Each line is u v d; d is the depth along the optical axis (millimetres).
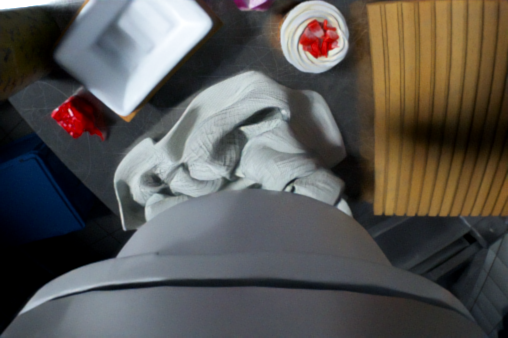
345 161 359
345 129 331
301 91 285
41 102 239
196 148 245
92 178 300
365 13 256
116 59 216
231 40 251
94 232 1462
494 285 747
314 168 254
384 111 298
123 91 225
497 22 195
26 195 903
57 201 949
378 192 374
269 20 246
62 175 963
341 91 302
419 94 271
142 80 218
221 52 255
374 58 265
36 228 996
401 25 237
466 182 313
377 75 275
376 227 473
